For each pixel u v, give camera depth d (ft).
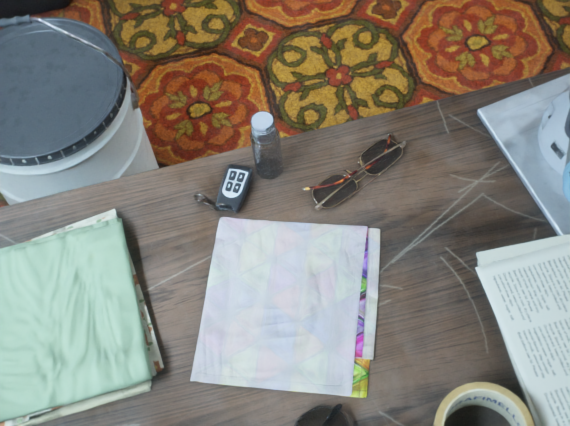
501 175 3.372
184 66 6.898
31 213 3.439
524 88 3.570
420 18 6.971
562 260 3.084
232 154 3.511
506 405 2.820
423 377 2.994
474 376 2.983
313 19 7.046
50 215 3.428
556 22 6.851
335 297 3.151
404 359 3.031
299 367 3.036
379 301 3.146
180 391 3.031
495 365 2.997
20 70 5.290
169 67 6.904
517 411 2.770
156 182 3.470
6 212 3.450
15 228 3.410
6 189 5.392
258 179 3.442
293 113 6.594
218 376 3.041
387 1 7.086
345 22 7.006
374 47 6.856
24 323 3.146
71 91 5.181
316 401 2.979
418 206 3.330
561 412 2.817
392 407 2.949
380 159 3.391
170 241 3.331
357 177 3.414
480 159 3.415
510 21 6.889
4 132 5.064
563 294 3.020
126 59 6.977
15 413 2.965
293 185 3.417
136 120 5.529
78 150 5.012
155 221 3.380
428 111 3.547
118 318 3.121
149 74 6.883
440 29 6.899
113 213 3.380
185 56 6.949
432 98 6.571
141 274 3.270
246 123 6.578
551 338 2.944
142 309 3.169
